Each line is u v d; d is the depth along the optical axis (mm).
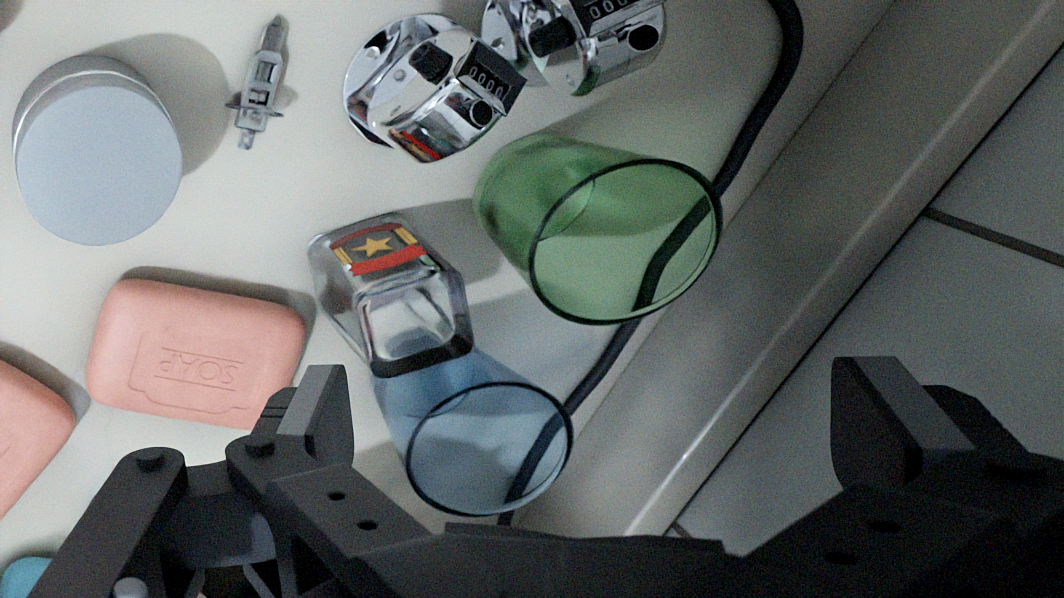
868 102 407
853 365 167
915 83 393
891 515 119
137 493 165
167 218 435
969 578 114
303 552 150
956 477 133
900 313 389
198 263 446
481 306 462
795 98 427
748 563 111
